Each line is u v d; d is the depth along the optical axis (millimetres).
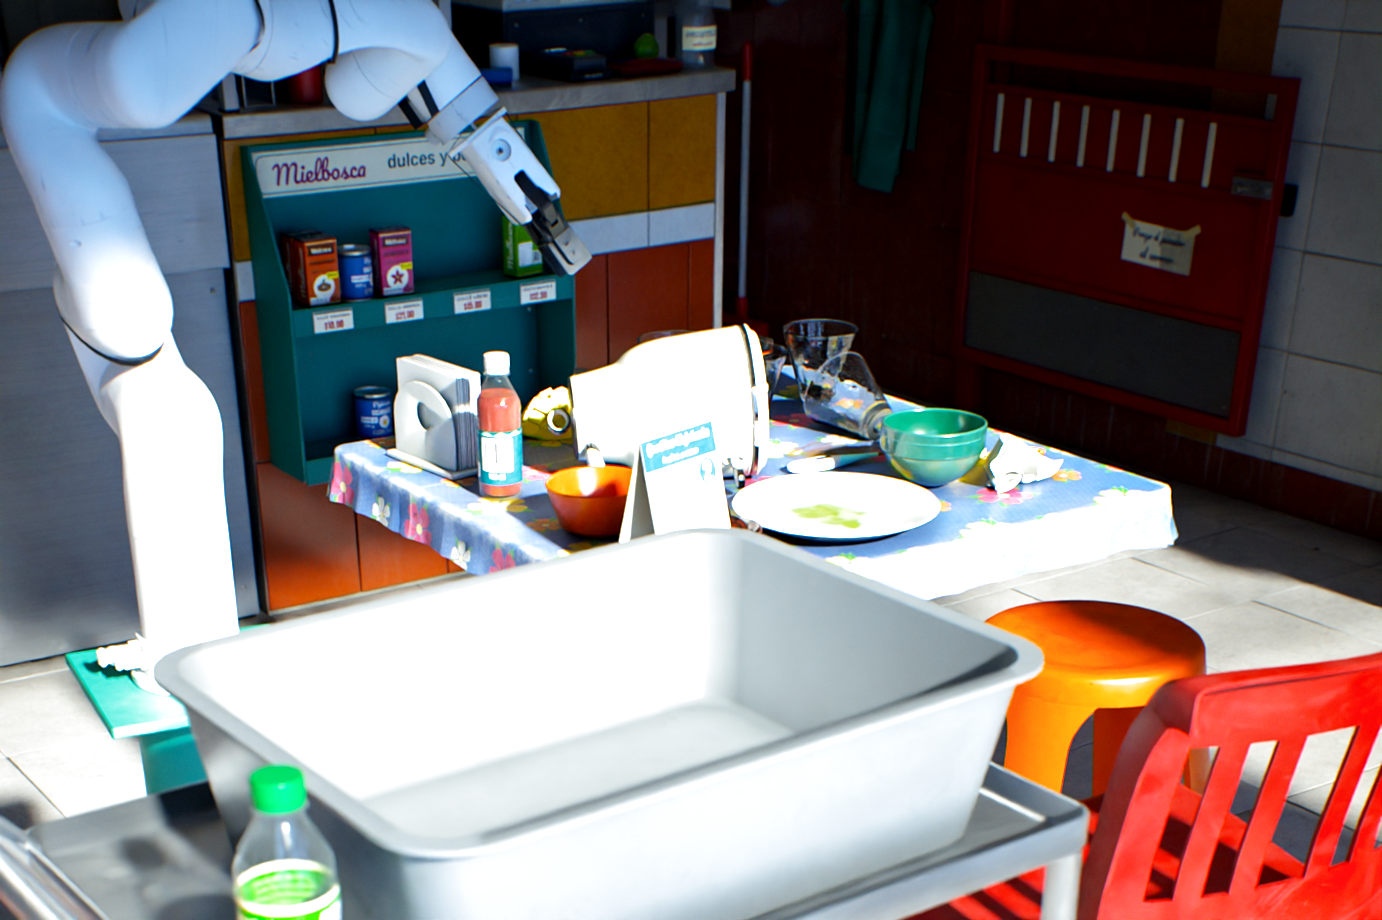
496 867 1236
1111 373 4876
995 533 2220
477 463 2426
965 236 5153
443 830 1531
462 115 2221
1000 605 4176
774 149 5822
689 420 2306
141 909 1435
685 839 1325
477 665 1616
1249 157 4429
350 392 4062
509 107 4010
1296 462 4598
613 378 2331
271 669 1516
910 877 1467
